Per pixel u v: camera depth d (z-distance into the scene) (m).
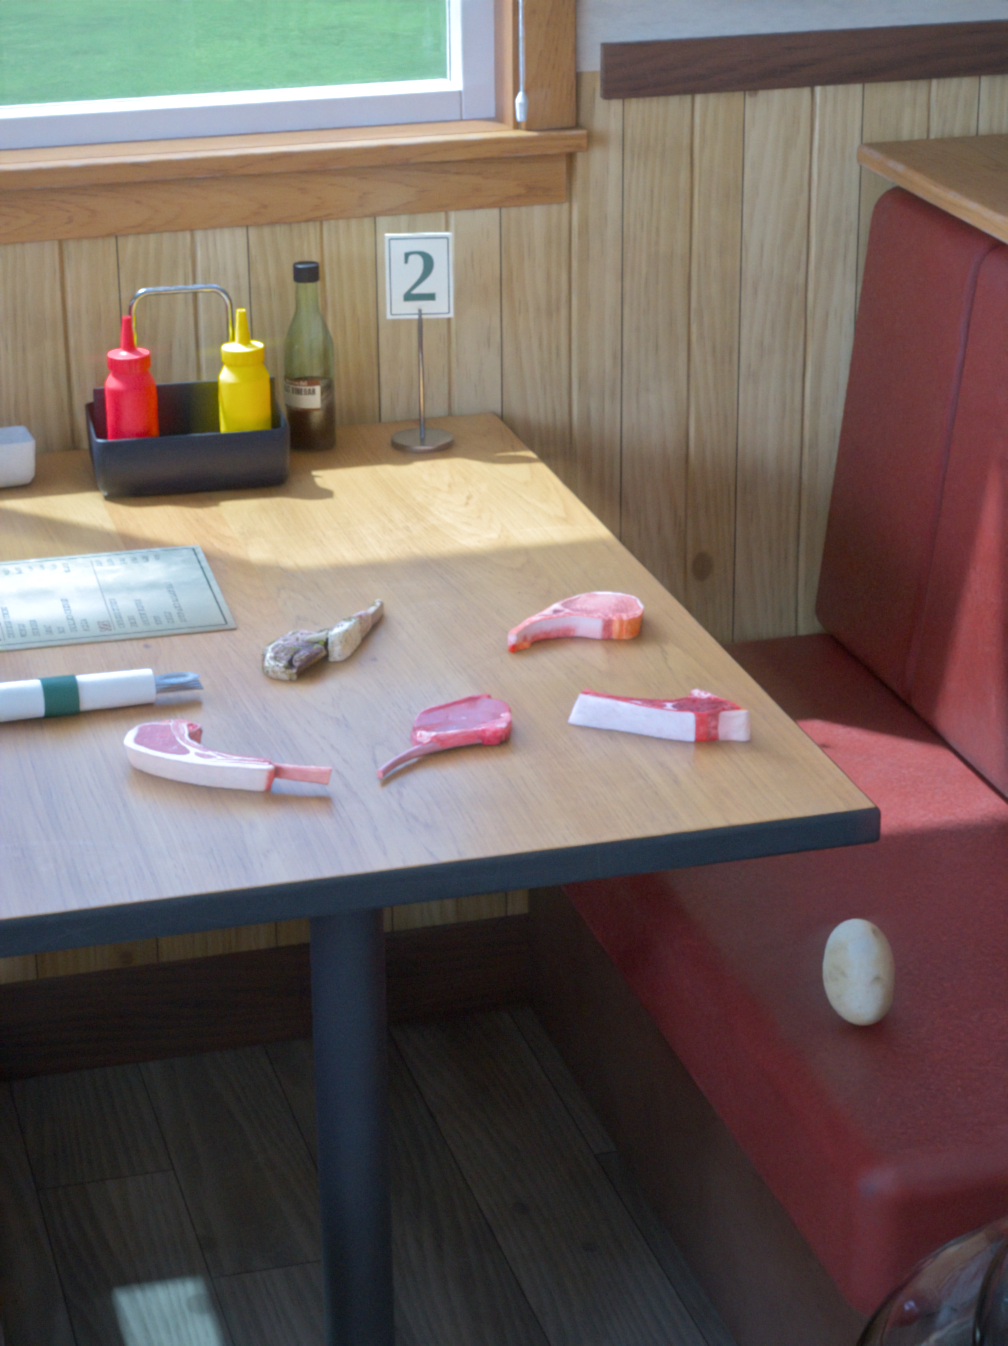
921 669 3.192
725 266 3.330
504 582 2.795
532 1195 3.196
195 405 3.080
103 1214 3.168
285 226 3.175
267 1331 2.965
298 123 3.213
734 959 2.719
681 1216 3.068
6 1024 3.406
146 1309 3.003
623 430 3.368
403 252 3.118
